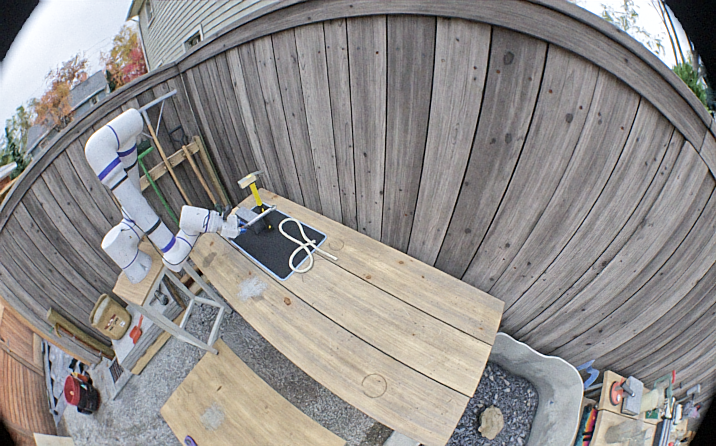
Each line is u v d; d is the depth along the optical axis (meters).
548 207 0.514
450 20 0.349
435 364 0.658
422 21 0.388
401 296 0.839
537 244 0.607
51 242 0.632
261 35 0.628
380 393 0.612
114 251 0.714
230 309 1.612
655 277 0.274
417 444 0.586
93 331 1.074
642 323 0.353
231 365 1.358
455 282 0.861
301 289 0.880
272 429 1.076
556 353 0.806
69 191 0.719
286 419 1.129
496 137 0.503
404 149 0.715
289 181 1.251
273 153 1.161
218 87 1.027
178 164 1.534
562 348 0.760
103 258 1.134
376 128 0.720
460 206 0.727
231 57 0.808
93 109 0.656
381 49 0.508
